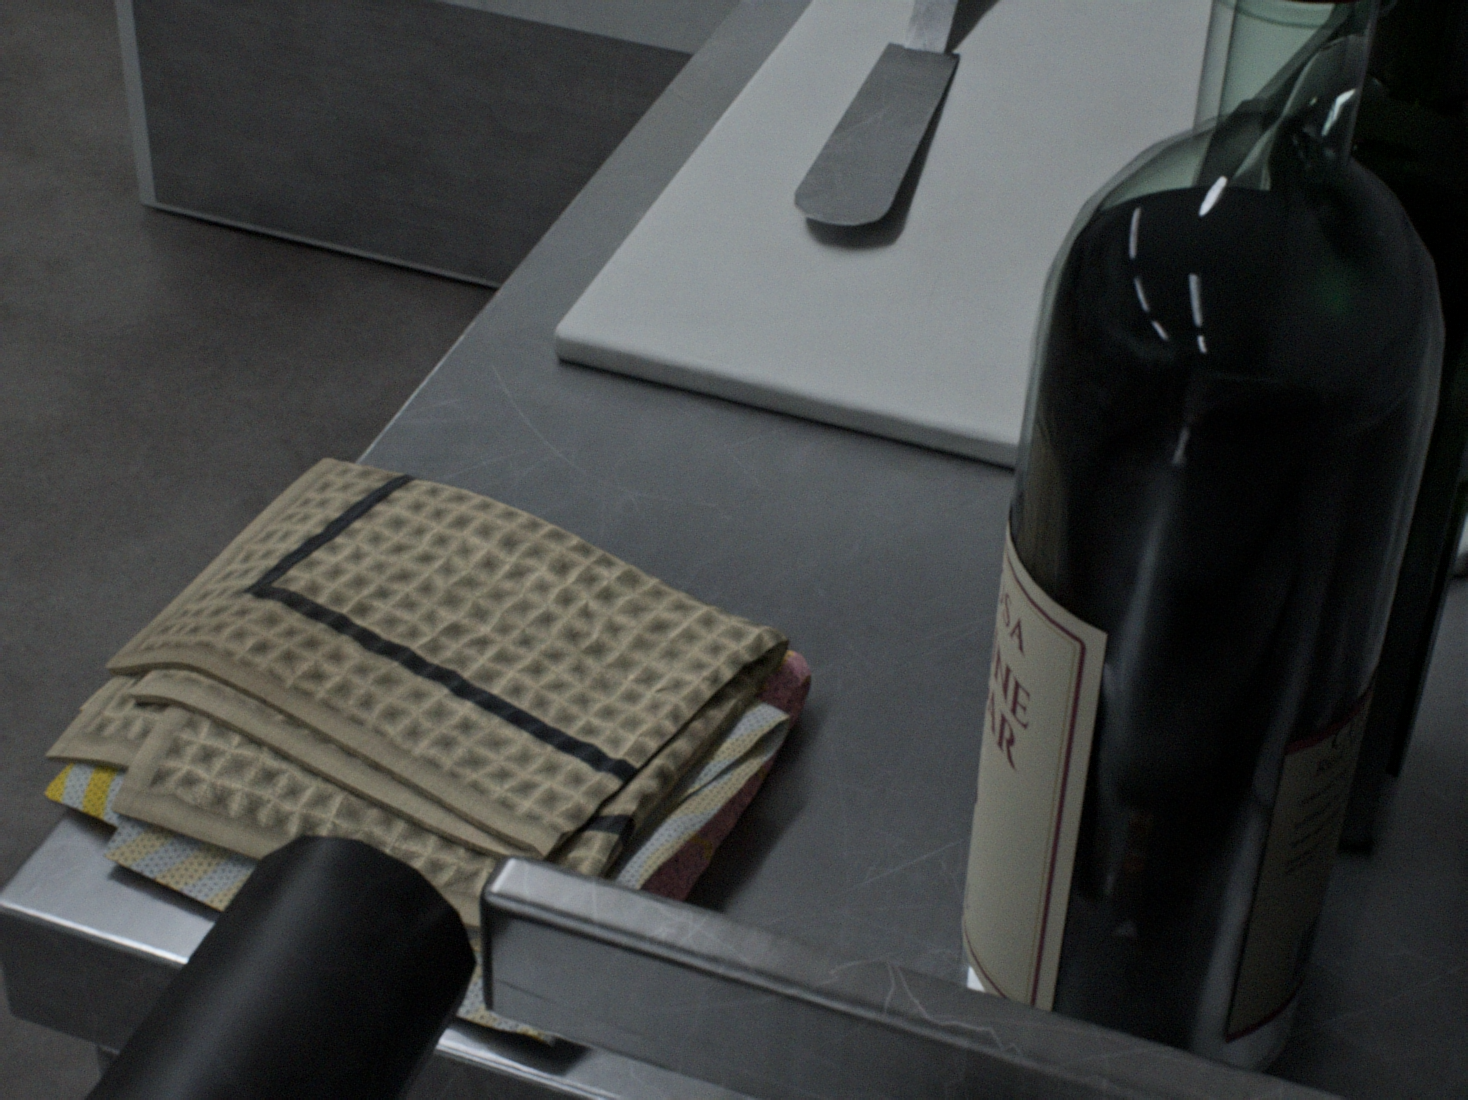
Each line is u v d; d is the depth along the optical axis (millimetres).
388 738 700
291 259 2594
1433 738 757
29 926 690
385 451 848
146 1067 311
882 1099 332
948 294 904
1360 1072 660
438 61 2412
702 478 842
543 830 672
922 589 802
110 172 2711
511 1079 655
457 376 881
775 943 332
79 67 2878
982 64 1031
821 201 928
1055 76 1025
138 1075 310
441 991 336
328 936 327
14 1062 1808
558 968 340
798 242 927
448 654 726
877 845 717
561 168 2432
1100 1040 321
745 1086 340
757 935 333
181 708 717
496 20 2364
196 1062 310
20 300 2525
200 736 709
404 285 2564
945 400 856
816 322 889
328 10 2423
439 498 776
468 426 860
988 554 816
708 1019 335
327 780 697
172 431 2370
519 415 865
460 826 681
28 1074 1800
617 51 2338
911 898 702
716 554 812
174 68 2525
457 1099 667
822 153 958
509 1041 660
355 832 687
